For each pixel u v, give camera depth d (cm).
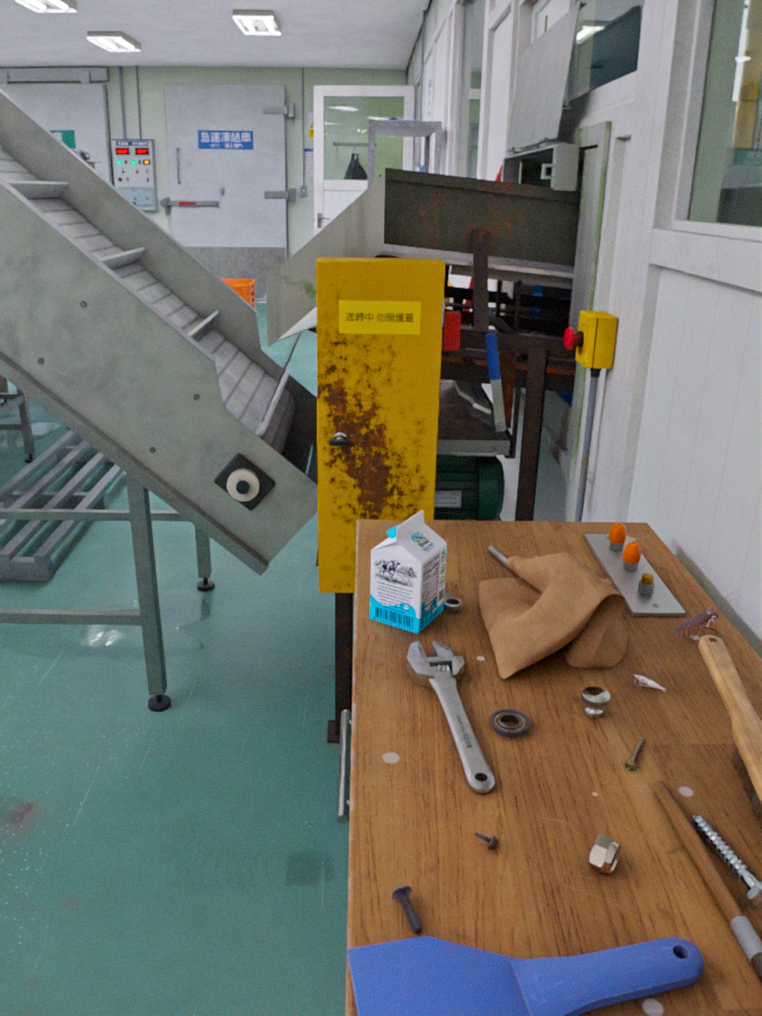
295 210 924.6
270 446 178.3
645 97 123.2
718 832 58.4
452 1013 44.2
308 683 215.5
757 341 92.4
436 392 153.0
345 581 167.3
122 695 208.1
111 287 164.9
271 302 164.3
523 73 202.1
